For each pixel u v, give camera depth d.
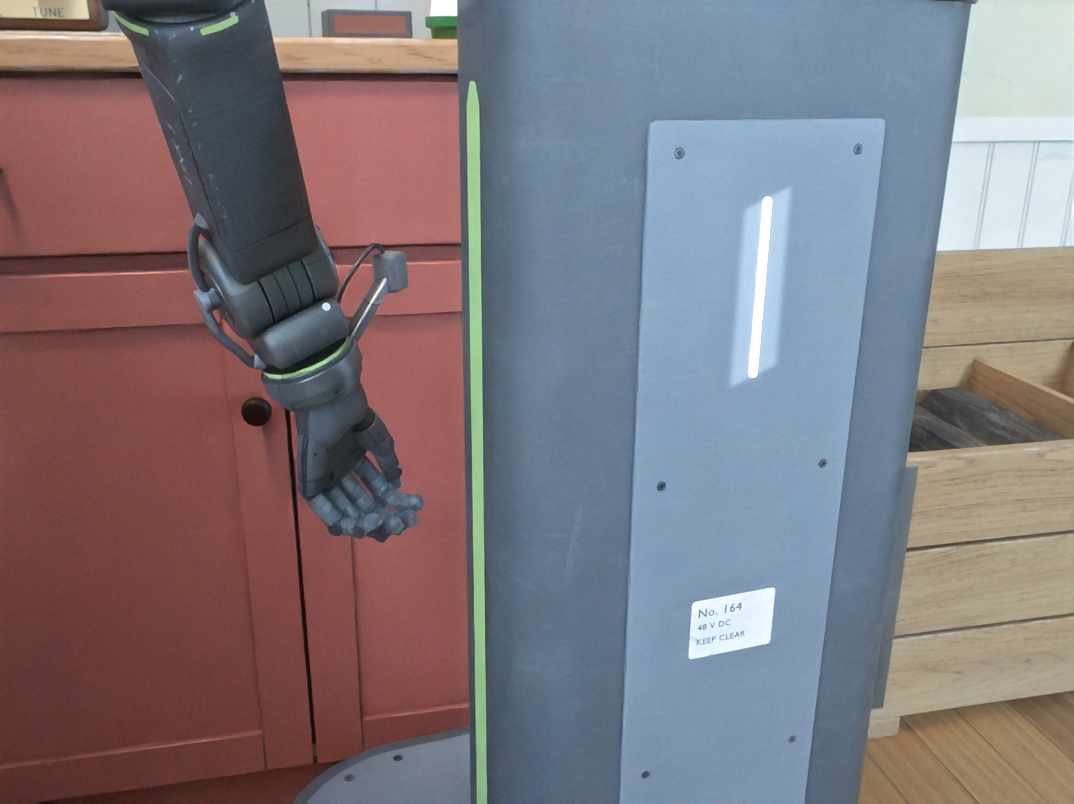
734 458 0.453
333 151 0.909
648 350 0.420
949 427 1.414
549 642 0.457
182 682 1.057
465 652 1.123
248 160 0.501
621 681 0.474
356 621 1.080
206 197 0.515
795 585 0.490
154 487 0.981
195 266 0.572
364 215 0.934
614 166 0.391
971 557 1.236
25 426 0.934
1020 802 1.190
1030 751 1.278
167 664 1.046
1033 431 1.402
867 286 0.450
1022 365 1.664
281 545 1.024
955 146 1.544
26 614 0.994
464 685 1.138
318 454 0.649
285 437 0.987
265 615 1.045
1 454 0.937
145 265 0.924
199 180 0.505
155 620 1.027
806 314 0.441
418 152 0.926
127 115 0.861
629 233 0.402
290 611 1.050
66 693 1.031
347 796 0.837
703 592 0.471
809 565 0.489
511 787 0.493
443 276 0.970
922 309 0.469
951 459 1.180
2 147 0.847
